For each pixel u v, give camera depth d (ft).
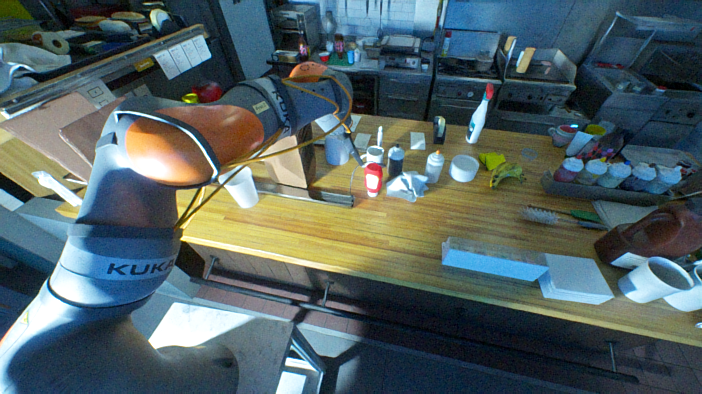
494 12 8.179
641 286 2.403
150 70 3.636
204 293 5.980
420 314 5.712
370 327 5.517
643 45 7.766
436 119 4.619
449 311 5.176
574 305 2.490
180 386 1.640
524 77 7.555
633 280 2.469
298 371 4.547
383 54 7.829
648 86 7.295
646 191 3.316
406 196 3.300
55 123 2.558
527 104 8.387
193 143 1.131
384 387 4.790
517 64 7.929
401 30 9.147
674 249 2.362
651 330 2.342
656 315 2.434
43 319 1.144
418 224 3.155
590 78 8.021
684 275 2.298
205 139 1.152
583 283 2.427
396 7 8.674
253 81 1.624
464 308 4.902
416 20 8.832
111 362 1.223
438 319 5.643
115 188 1.221
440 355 5.164
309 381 4.448
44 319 1.144
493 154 4.027
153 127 1.084
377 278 2.746
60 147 2.576
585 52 8.455
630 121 7.446
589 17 7.795
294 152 3.008
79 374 1.143
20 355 1.131
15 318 5.253
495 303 2.596
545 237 3.043
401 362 5.071
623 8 7.494
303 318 5.628
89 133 2.378
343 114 2.327
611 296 2.343
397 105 8.665
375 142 4.366
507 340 5.369
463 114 8.315
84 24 4.043
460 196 3.498
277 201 3.393
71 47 3.389
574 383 4.869
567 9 7.764
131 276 1.196
